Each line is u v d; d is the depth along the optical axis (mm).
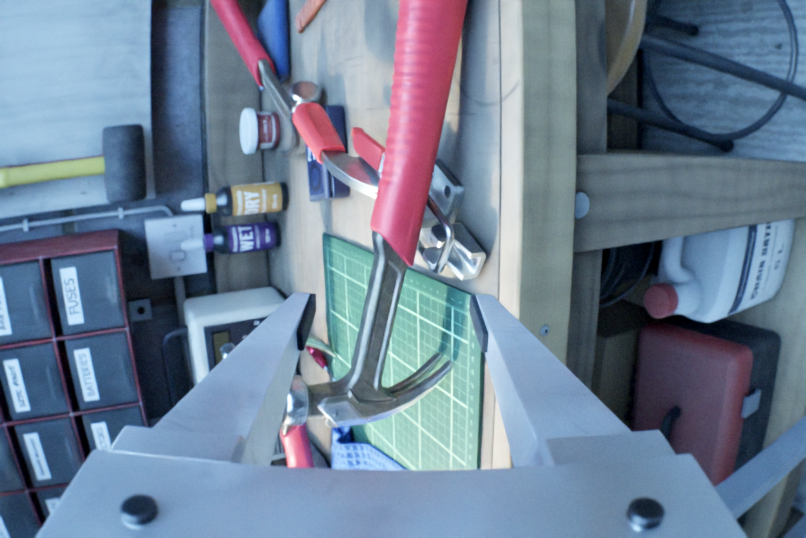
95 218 737
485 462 397
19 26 585
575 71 330
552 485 86
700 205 468
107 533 69
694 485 84
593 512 80
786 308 807
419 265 445
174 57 746
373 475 88
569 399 131
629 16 546
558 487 86
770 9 905
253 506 79
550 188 338
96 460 84
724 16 1004
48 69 623
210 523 74
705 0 1035
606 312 1058
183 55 752
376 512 80
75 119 660
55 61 626
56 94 637
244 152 812
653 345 883
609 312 1058
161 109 754
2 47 580
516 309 346
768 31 922
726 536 72
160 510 75
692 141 1147
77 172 634
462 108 365
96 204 701
